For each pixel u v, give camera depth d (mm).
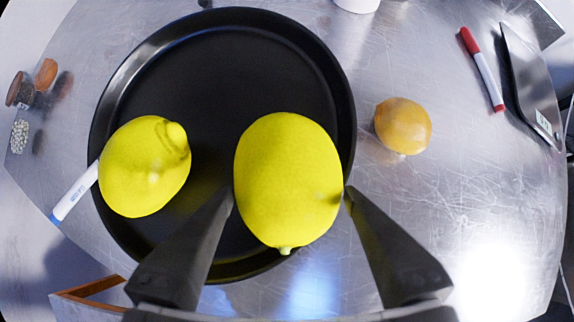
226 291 169
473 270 169
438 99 202
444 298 58
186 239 81
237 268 160
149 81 204
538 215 177
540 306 147
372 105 199
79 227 174
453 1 240
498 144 194
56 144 193
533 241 171
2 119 174
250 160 118
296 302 168
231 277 150
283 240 114
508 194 183
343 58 209
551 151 195
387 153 191
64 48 228
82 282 488
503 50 225
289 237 113
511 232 175
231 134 193
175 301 54
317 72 203
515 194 183
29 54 204
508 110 204
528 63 204
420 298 56
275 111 197
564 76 255
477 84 208
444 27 224
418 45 215
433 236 177
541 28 191
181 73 205
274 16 193
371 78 205
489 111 202
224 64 206
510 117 202
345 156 171
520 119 202
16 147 156
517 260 168
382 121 162
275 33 209
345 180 162
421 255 71
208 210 104
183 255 72
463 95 204
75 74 213
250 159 118
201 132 193
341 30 216
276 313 165
